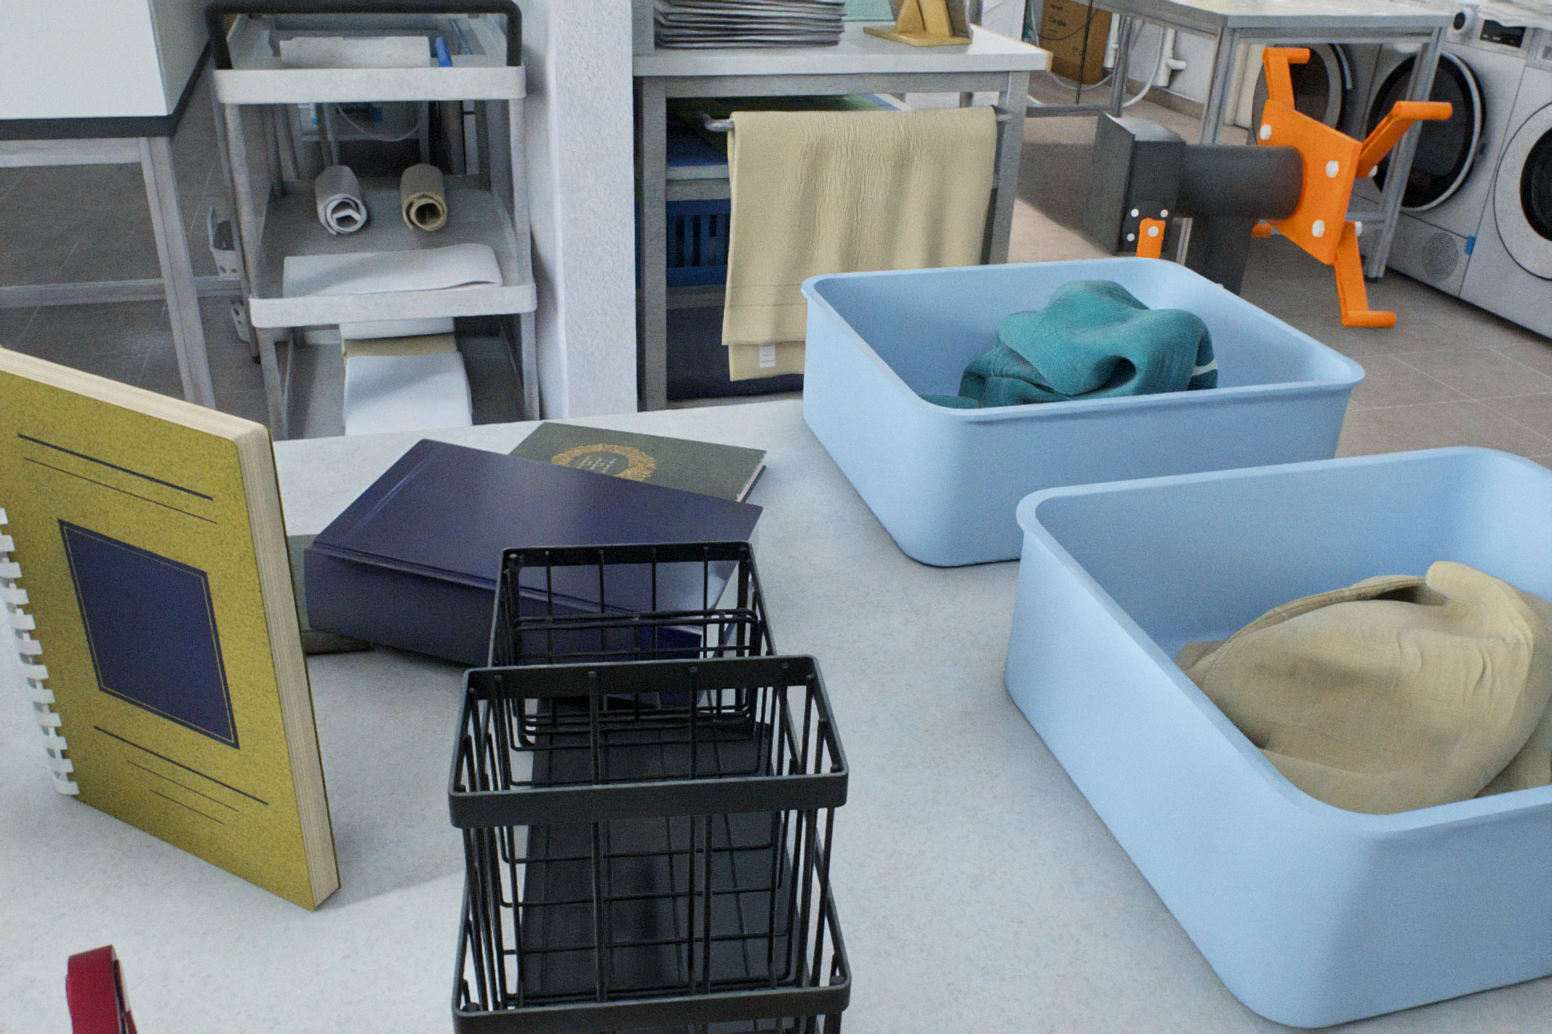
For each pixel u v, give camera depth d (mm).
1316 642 711
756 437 1110
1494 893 564
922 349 1165
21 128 1914
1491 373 3563
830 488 1030
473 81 2106
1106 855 674
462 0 1999
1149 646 626
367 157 5273
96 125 1940
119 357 3333
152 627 586
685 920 596
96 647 614
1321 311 3977
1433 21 3856
